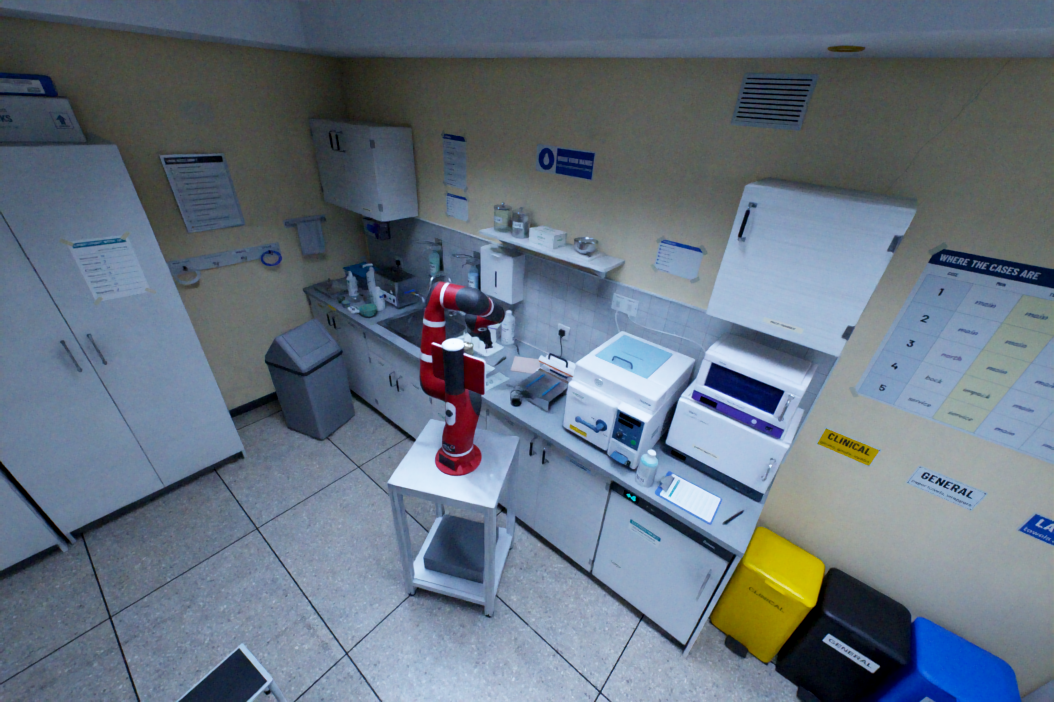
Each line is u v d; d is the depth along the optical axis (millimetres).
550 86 1975
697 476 1831
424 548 2256
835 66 1331
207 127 2499
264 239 2964
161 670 1844
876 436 1651
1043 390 1306
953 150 1238
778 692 1916
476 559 2116
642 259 2006
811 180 1479
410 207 2882
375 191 2672
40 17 1783
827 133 1404
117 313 2083
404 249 3241
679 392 1941
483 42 1596
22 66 1919
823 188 1384
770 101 1461
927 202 1314
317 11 2151
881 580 1852
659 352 1985
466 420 1711
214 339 2955
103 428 2213
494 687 1866
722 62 1515
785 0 1017
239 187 2734
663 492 1738
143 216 2023
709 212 1735
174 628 1987
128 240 2014
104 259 1974
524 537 2517
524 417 2101
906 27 910
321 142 2863
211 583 2175
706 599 1772
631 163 1866
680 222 1826
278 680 1839
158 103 2303
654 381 1770
